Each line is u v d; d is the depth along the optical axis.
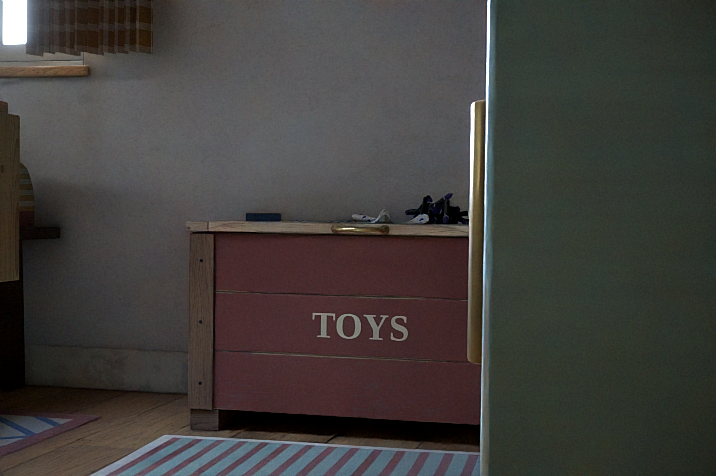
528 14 0.156
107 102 3.004
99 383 3.011
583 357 0.156
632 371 0.154
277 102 2.887
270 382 2.434
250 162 2.909
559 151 0.156
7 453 2.211
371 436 2.439
